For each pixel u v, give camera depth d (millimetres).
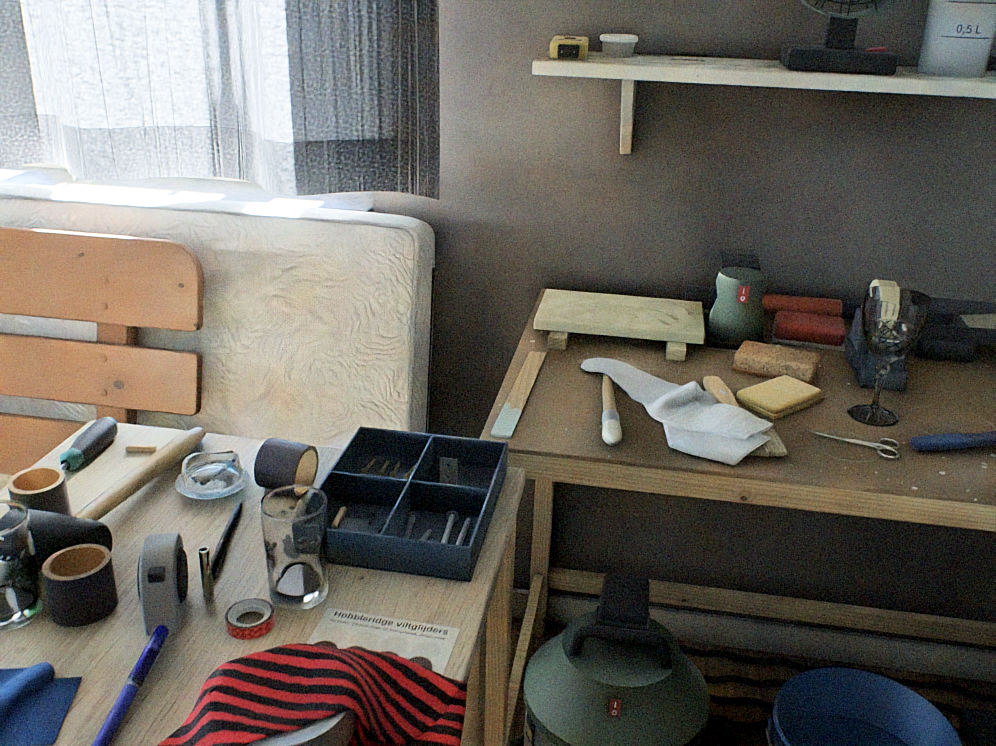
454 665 793
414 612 856
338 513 984
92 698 745
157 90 1608
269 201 1725
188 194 1754
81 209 1638
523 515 1919
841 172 1553
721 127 1557
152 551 812
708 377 1314
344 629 829
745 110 1541
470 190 1671
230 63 1585
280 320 1610
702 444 1120
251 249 1594
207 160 1666
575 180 1633
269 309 1609
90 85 1557
